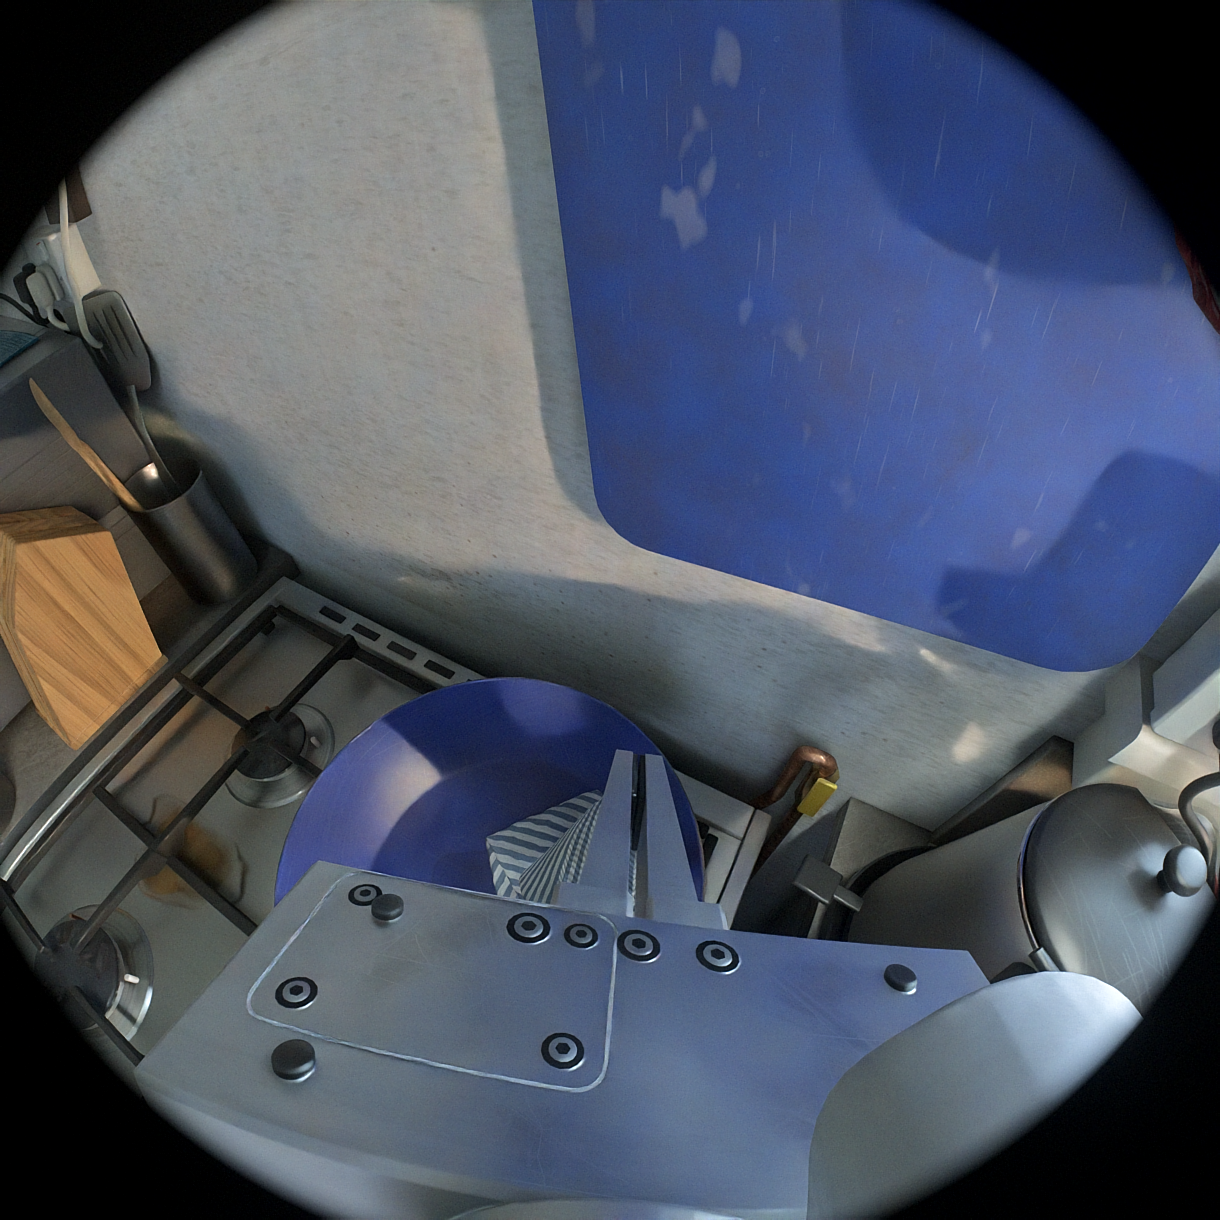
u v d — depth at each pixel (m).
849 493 0.270
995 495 0.235
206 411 0.558
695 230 0.221
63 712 0.508
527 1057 0.081
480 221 0.277
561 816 0.451
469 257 0.295
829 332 0.225
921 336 0.208
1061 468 0.214
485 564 0.502
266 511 0.655
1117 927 0.211
